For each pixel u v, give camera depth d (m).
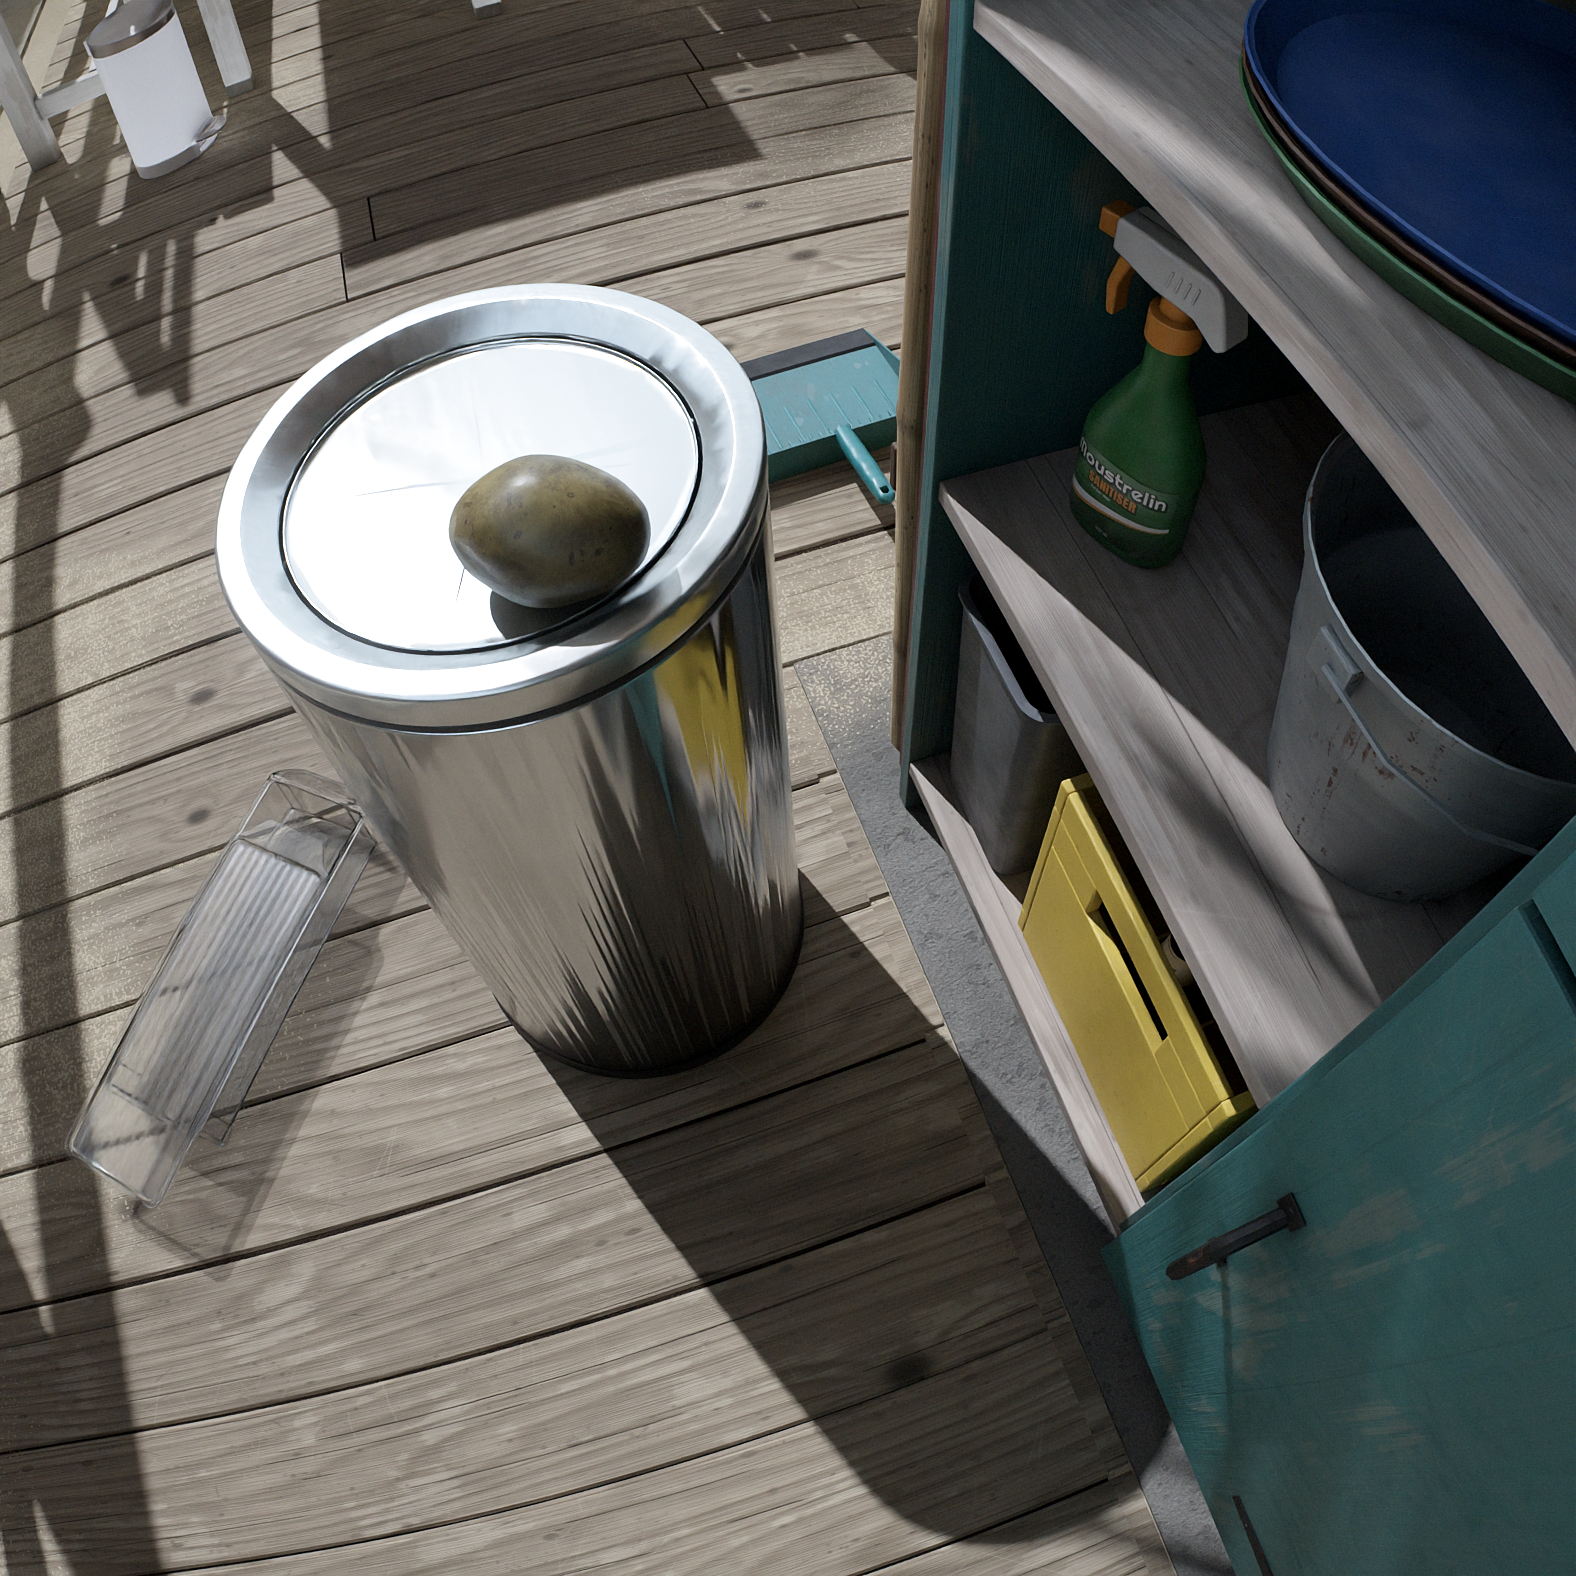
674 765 0.666
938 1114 1.049
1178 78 0.464
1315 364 0.379
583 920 0.768
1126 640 0.736
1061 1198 1.010
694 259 1.631
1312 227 0.408
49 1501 0.851
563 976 0.851
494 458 0.640
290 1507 0.871
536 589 0.549
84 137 2.004
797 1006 1.101
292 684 0.574
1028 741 0.858
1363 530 0.622
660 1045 1.003
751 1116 1.052
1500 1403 0.385
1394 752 0.516
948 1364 0.942
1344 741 0.552
